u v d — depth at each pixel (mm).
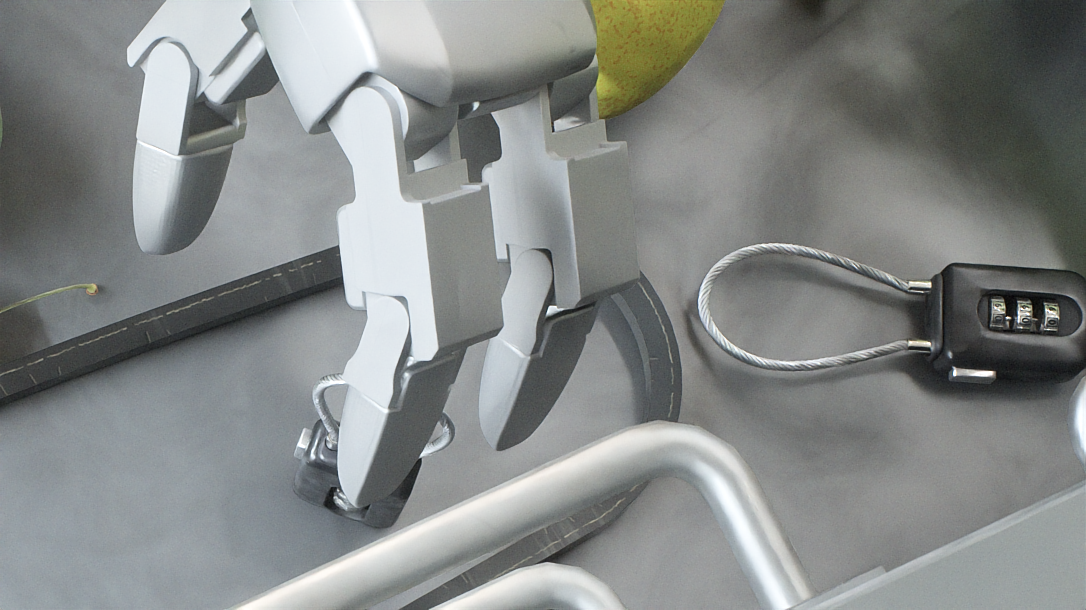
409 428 728
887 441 871
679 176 886
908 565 370
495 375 769
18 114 881
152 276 872
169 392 865
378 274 710
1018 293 867
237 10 754
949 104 894
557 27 727
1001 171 890
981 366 863
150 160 786
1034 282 867
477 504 430
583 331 770
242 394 866
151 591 853
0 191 876
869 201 886
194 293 872
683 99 891
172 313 858
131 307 870
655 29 831
